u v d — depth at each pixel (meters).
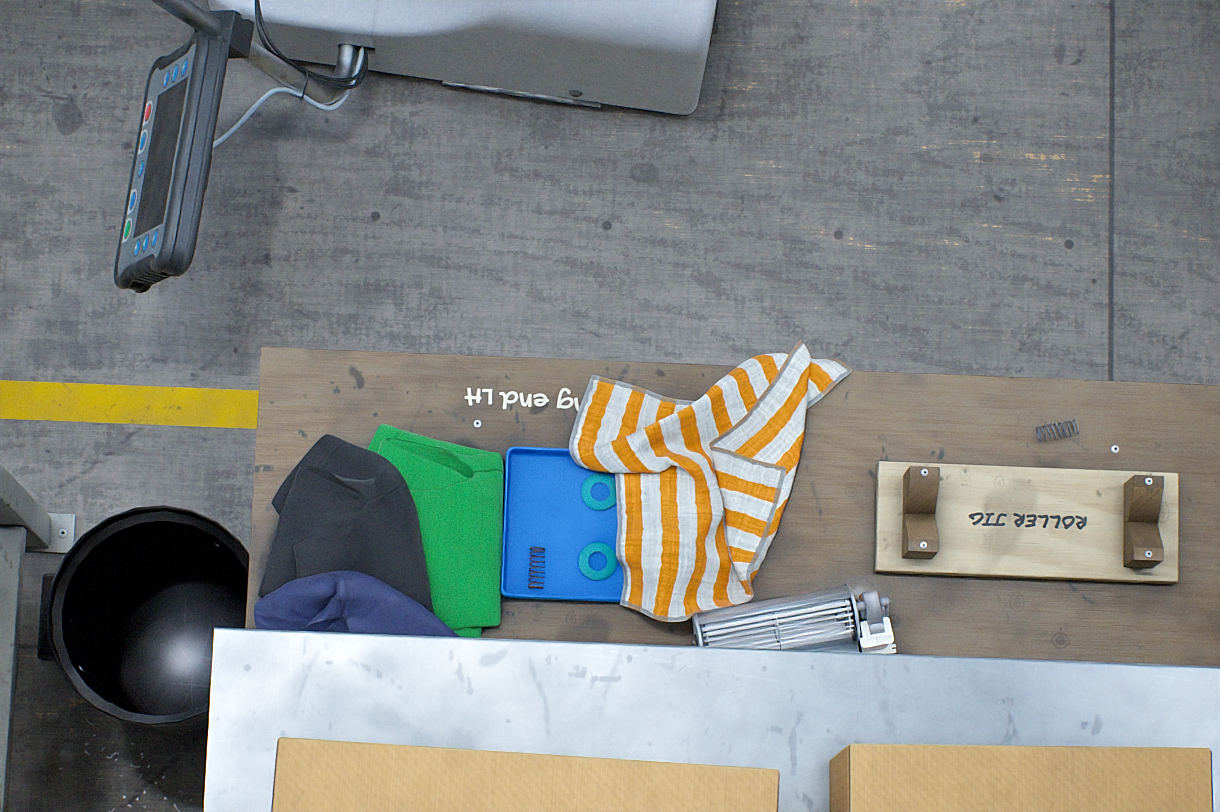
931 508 3.092
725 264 4.064
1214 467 3.152
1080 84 4.121
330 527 3.099
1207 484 3.148
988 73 4.121
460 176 4.078
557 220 4.070
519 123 4.093
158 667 3.944
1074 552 3.114
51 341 4.025
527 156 4.085
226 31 3.709
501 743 2.086
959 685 2.100
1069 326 4.060
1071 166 4.100
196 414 4.011
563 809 1.919
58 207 4.058
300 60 4.103
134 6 4.111
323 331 4.036
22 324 4.029
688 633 3.108
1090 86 4.121
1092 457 3.151
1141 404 3.162
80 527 3.981
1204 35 4.137
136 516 3.588
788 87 4.111
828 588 3.120
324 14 3.920
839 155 4.095
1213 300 4.070
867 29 4.128
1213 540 3.138
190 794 3.922
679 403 3.111
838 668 2.100
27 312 4.032
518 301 4.049
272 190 4.069
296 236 4.058
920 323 4.056
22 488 3.743
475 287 4.051
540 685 2.093
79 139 4.076
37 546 3.958
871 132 4.102
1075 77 4.122
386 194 4.072
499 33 3.844
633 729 2.089
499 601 3.090
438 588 3.082
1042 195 4.091
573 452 3.120
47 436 4.002
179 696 3.938
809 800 2.083
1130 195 4.094
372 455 3.102
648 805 1.921
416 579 3.064
